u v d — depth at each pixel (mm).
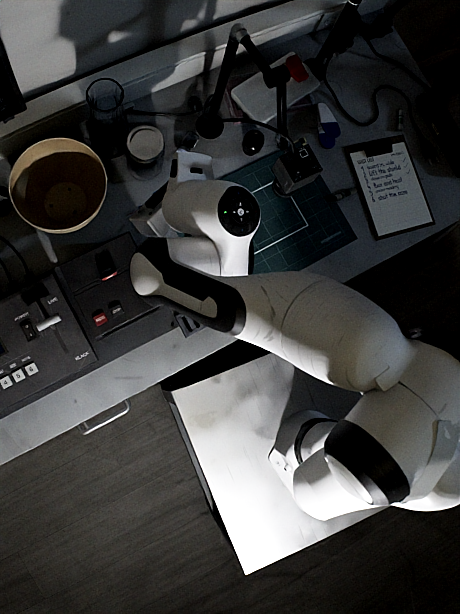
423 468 563
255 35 1162
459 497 623
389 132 1277
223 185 794
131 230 1143
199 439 1199
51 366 1046
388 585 1903
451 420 566
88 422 1803
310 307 613
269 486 1212
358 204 1238
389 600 1897
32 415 1062
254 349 1930
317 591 1858
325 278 658
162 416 1847
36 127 1063
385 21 1255
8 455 1044
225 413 1216
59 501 1753
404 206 1253
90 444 1795
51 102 1056
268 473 1215
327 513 852
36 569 1709
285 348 642
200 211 803
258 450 1218
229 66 945
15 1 792
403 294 2053
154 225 940
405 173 1264
